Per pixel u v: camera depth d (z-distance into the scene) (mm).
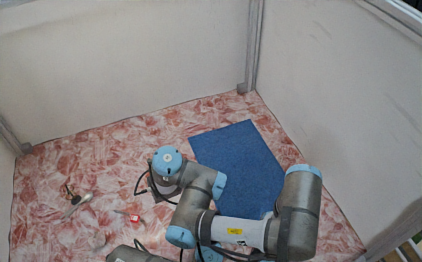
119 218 918
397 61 558
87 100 1090
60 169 1051
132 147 1130
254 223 480
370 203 769
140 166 1067
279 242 426
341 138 835
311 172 510
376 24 582
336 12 692
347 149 820
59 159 1085
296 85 996
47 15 801
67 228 883
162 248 850
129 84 1121
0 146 980
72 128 1157
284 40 989
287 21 932
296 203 469
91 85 1051
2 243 787
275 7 970
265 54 1160
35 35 829
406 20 461
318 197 486
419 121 543
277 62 1085
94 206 946
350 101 749
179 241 498
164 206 953
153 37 1017
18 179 1011
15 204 934
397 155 629
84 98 1078
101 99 1117
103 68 1026
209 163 1073
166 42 1056
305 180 498
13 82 906
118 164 1072
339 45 721
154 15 958
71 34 879
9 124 1008
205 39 1112
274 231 450
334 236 867
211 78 1269
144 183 1015
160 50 1070
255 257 448
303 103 991
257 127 1202
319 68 843
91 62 986
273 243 443
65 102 1058
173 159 571
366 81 670
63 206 940
